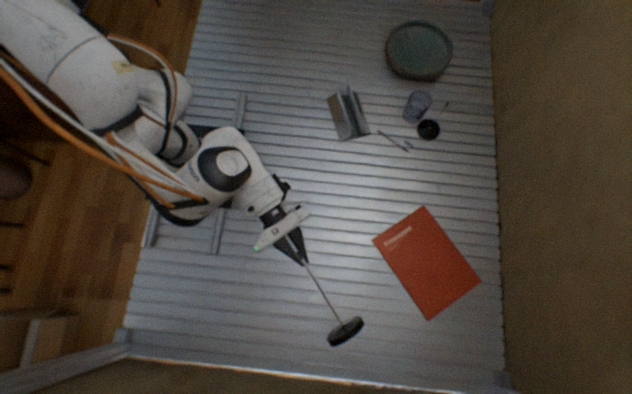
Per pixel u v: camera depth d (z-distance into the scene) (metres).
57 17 0.454
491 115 1.269
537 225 0.953
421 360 1.044
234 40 1.344
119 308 1.768
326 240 1.131
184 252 1.126
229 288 1.085
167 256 1.110
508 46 1.220
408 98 1.292
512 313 1.027
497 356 1.039
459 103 1.287
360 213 1.157
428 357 1.036
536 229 0.953
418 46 1.327
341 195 1.183
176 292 1.080
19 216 1.895
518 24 1.172
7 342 1.594
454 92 1.293
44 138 1.975
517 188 1.068
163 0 2.315
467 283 1.092
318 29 1.363
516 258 1.036
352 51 1.336
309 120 1.251
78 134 1.878
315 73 1.307
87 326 1.742
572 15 0.906
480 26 1.376
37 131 1.881
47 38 0.446
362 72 1.310
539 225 0.944
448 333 1.066
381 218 1.153
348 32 1.361
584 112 0.824
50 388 0.721
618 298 0.679
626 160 0.694
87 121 0.515
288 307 1.071
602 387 0.694
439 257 1.113
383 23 1.376
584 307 0.760
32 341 1.683
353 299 1.080
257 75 1.302
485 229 1.147
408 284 1.089
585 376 0.740
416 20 1.281
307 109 1.264
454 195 1.181
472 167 1.208
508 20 1.235
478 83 1.303
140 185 0.599
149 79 0.765
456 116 1.263
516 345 0.999
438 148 1.226
